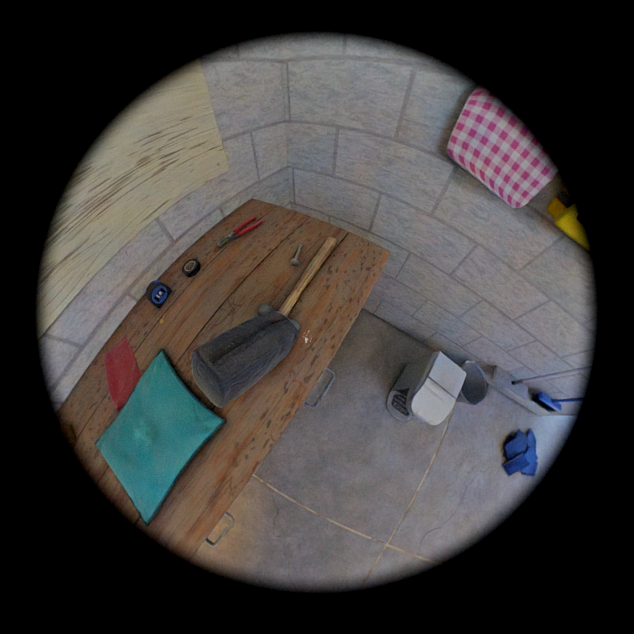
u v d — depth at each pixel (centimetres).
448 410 73.9
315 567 59.6
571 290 37.7
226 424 32.8
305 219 61.1
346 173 65.2
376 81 31.7
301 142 61.1
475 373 100.0
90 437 25.9
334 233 58.0
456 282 75.0
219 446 30.5
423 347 129.0
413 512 75.2
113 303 37.8
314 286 48.4
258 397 36.0
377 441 99.9
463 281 71.9
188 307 44.8
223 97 32.1
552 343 55.3
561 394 67.4
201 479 26.5
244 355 24.7
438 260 73.2
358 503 80.6
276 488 84.6
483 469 83.5
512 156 24.6
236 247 54.7
